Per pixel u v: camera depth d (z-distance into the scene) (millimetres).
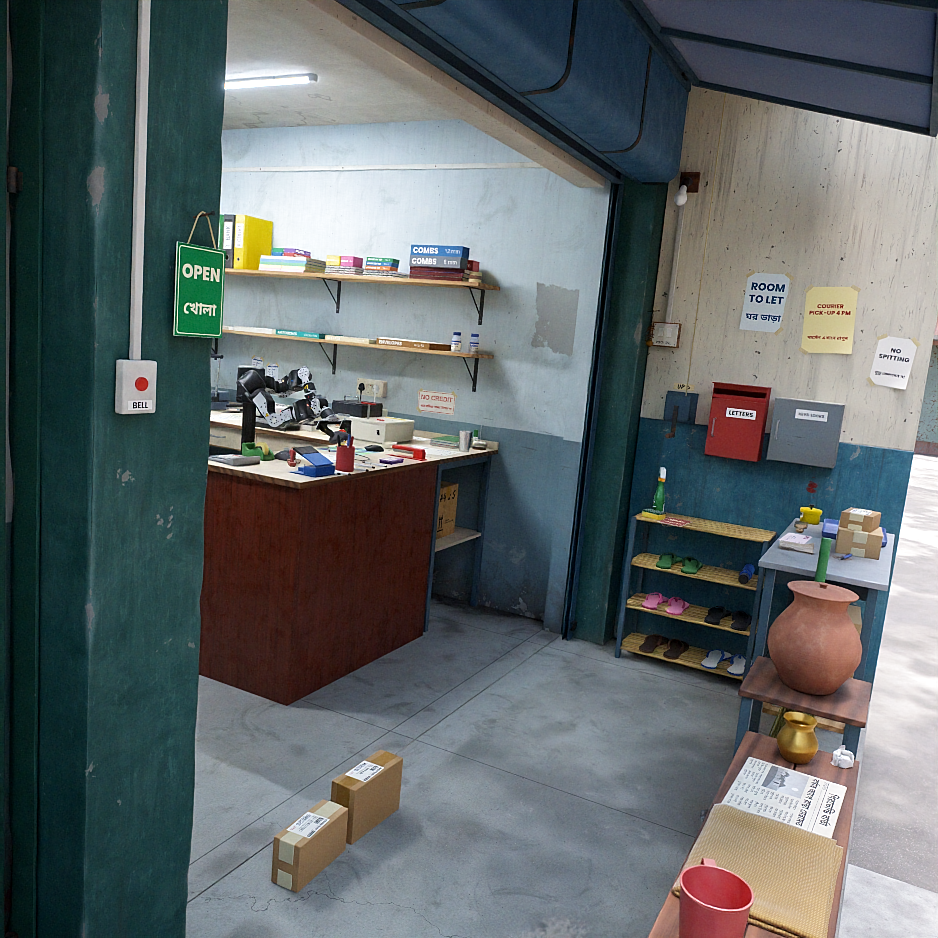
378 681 3512
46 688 1502
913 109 3050
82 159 1318
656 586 4185
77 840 1501
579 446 4146
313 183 4913
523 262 4340
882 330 3605
